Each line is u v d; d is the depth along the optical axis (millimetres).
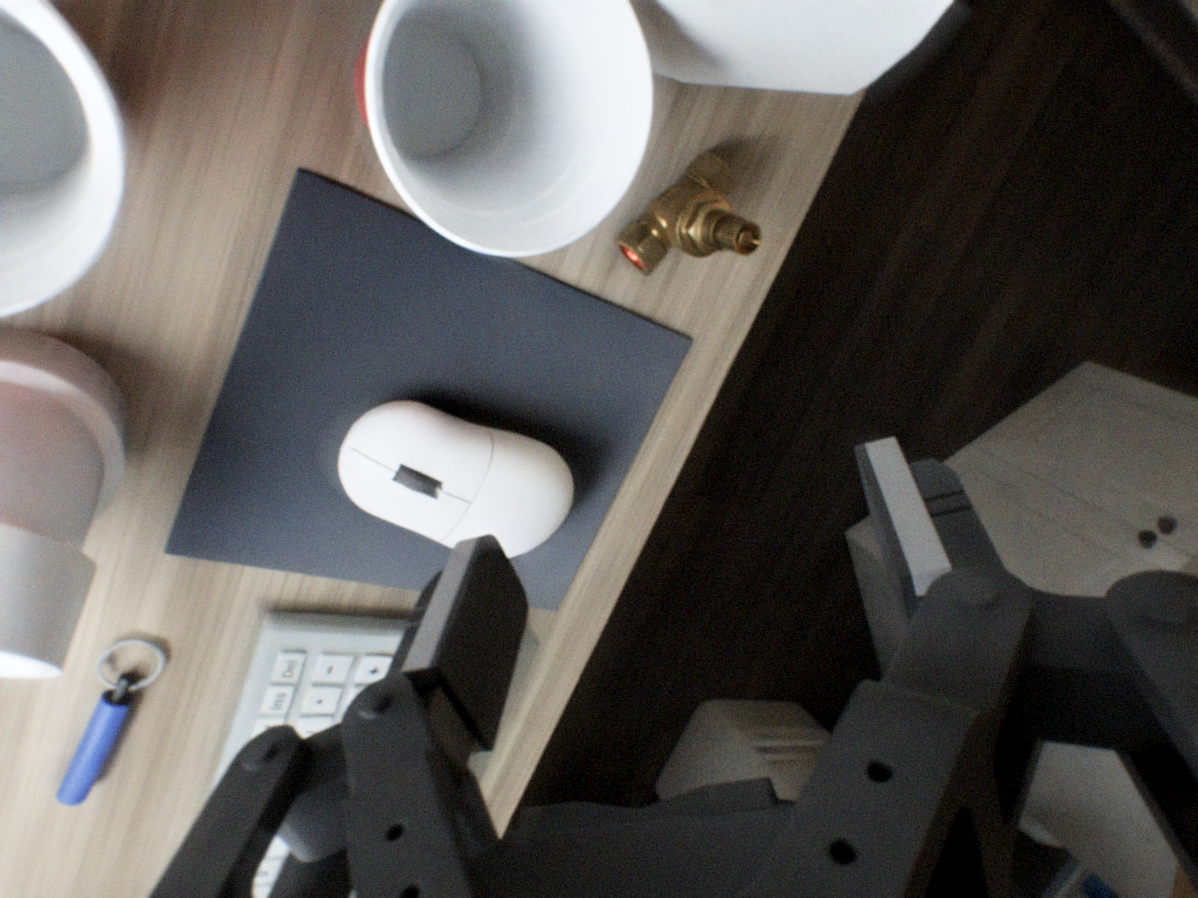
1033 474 1685
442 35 285
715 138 353
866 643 2003
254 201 283
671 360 392
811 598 1815
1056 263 1679
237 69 264
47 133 248
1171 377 2097
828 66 209
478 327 339
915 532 109
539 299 346
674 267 373
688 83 336
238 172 277
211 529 326
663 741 1803
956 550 109
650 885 80
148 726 356
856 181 1348
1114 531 1512
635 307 373
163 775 371
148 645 335
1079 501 1591
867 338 1525
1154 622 83
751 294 400
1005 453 1757
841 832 71
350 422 332
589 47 226
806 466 1609
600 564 436
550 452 354
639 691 1686
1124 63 1509
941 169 1421
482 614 142
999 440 1792
